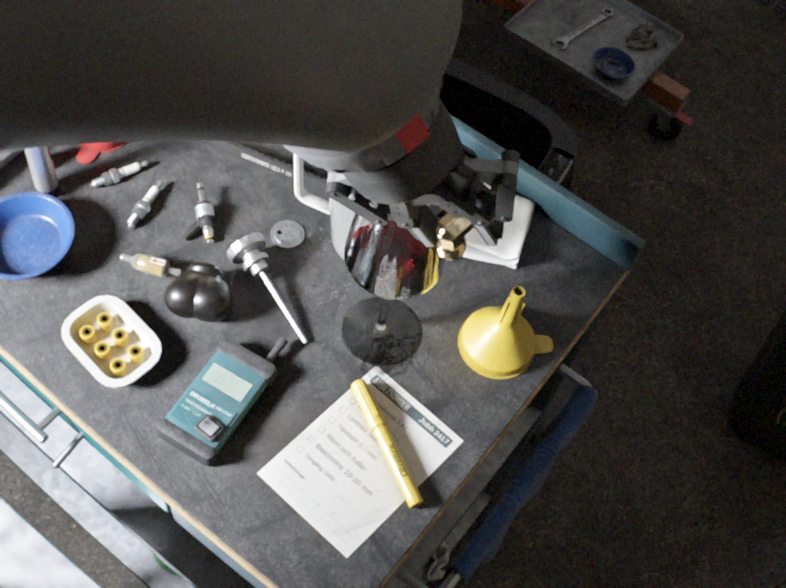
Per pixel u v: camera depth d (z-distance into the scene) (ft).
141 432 2.964
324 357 3.203
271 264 3.375
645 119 8.060
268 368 3.069
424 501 2.974
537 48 7.395
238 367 3.061
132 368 3.066
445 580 3.168
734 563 5.963
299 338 3.229
